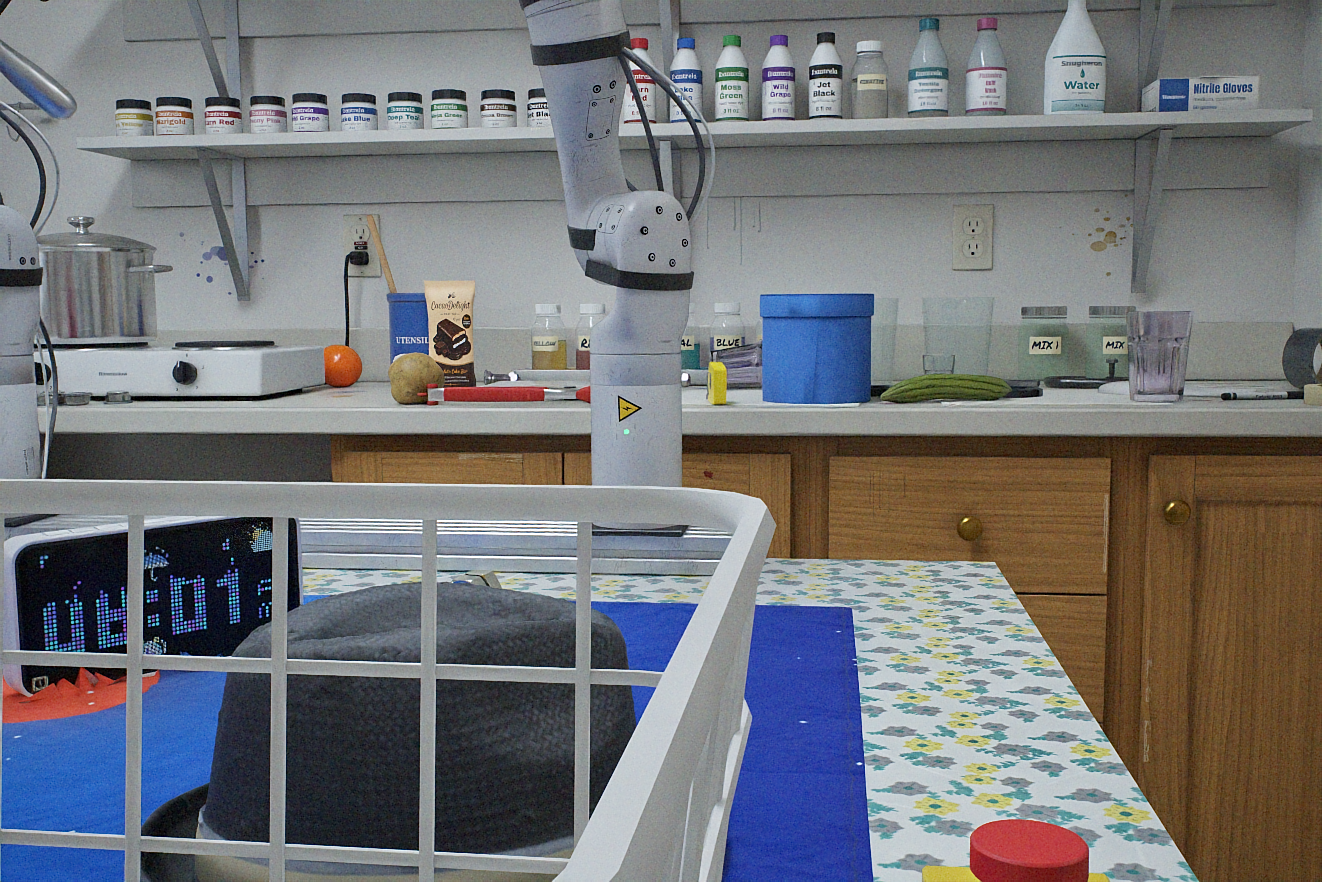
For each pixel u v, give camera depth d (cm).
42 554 89.1
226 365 194.5
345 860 23.6
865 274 231.8
